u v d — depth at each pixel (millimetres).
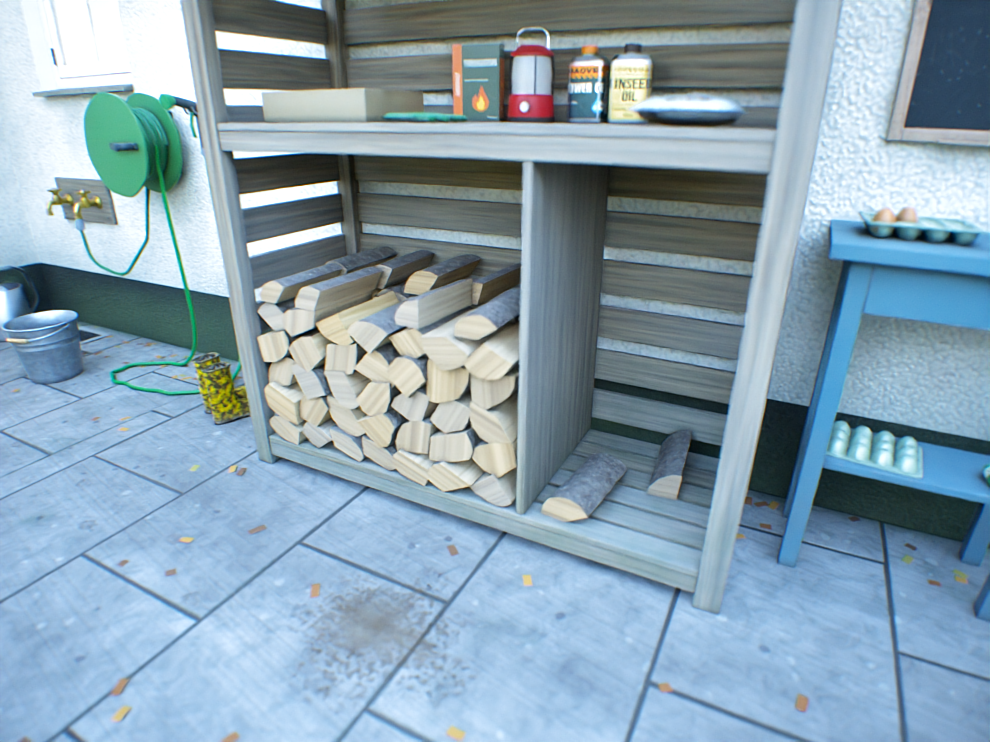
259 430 1845
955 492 1243
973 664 1184
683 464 1573
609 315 1736
